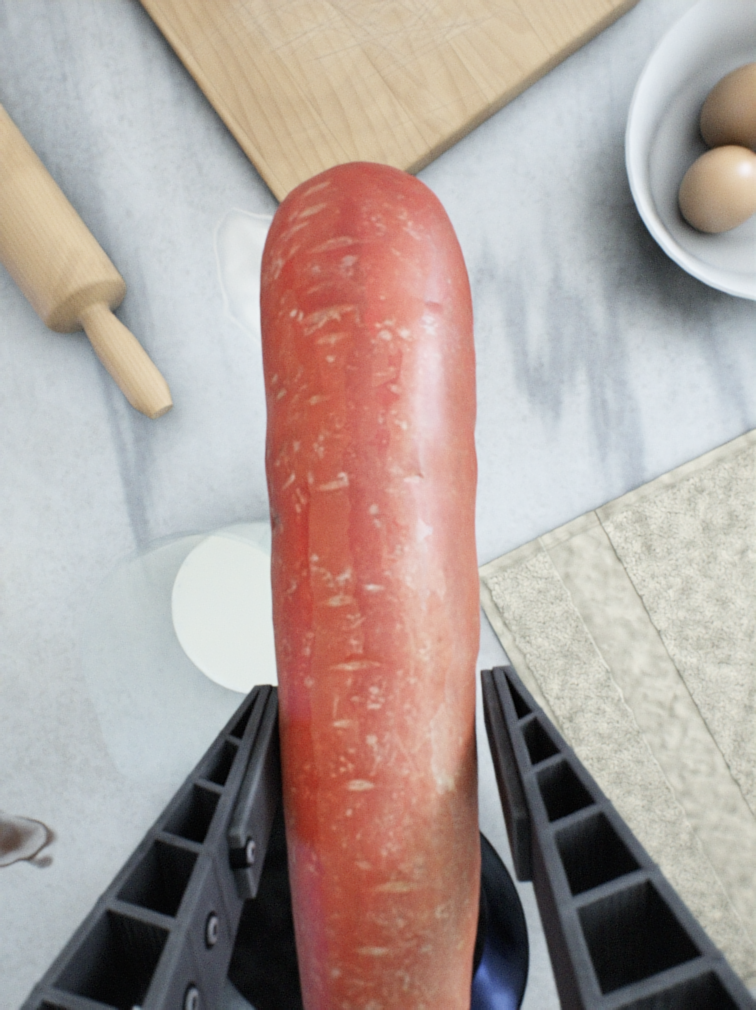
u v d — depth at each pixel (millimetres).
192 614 401
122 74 431
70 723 475
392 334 100
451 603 95
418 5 389
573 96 406
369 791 87
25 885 490
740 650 421
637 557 422
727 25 357
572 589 428
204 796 87
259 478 446
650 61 343
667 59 352
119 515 458
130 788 475
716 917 437
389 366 99
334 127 400
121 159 436
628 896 65
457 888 87
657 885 65
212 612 400
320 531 96
